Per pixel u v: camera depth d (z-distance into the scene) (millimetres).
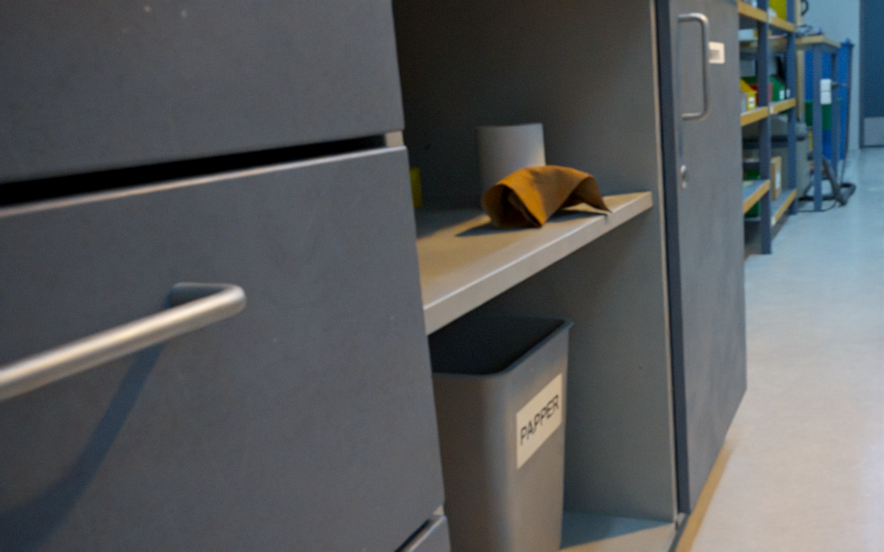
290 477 411
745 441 1728
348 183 452
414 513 519
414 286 516
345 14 448
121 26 318
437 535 546
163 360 338
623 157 1130
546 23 1124
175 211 343
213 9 361
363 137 519
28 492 286
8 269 278
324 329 434
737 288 1601
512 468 983
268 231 394
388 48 486
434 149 1222
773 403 1918
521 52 1145
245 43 379
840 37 7745
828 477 1550
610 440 1232
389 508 493
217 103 363
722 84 1434
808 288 2924
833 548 1318
